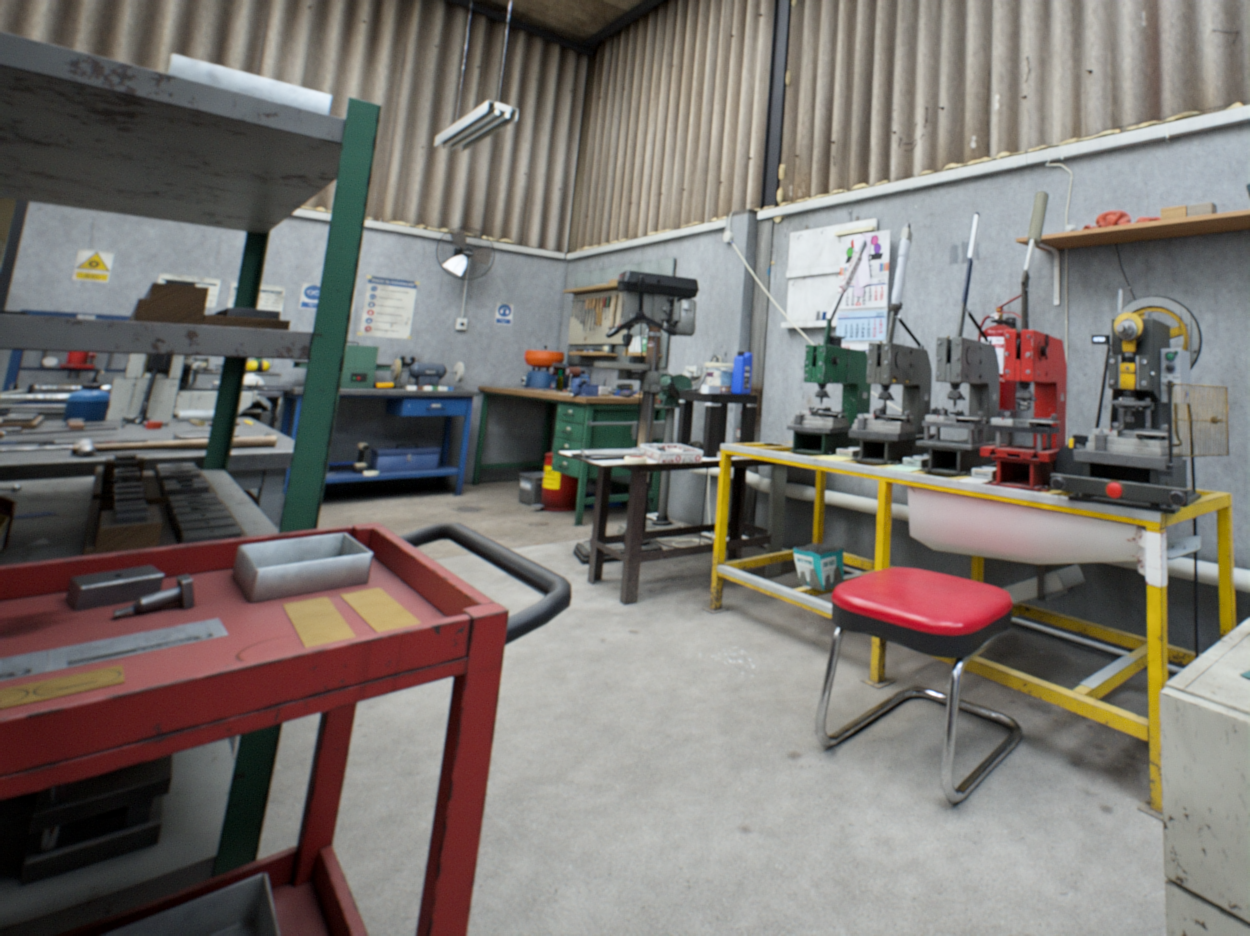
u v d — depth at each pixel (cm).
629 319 416.7
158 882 75.9
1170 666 264.7
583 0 646.0
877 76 429.3
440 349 612.6
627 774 185.6
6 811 85.8
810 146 472.0
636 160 634.8
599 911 139.7
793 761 195.0
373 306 578.3
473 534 81.2
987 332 324.5
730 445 323.0
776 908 141.9
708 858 155.2
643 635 283.1
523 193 676.1
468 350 629.1
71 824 80.5
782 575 379.4
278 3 549.2
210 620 60.7
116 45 488.1
